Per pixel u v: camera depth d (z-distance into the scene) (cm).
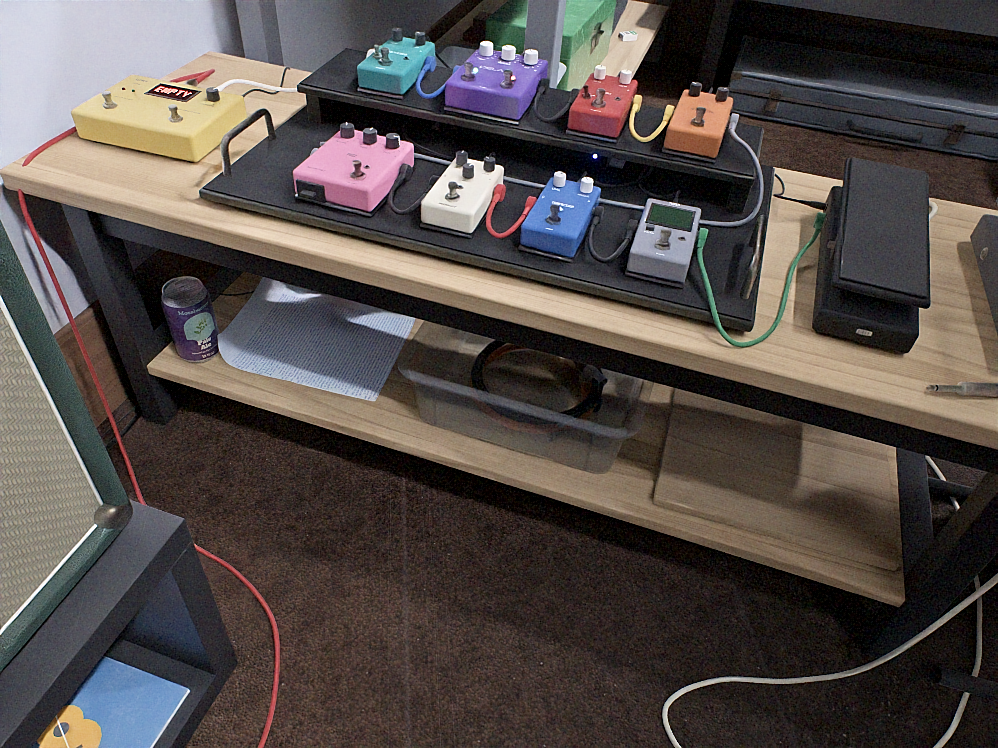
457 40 200.9
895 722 93.5
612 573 106.3
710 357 72.8
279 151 92.6
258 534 107.9
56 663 62.9
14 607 61.9
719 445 105.4
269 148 93.0
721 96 87.7
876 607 104.8
